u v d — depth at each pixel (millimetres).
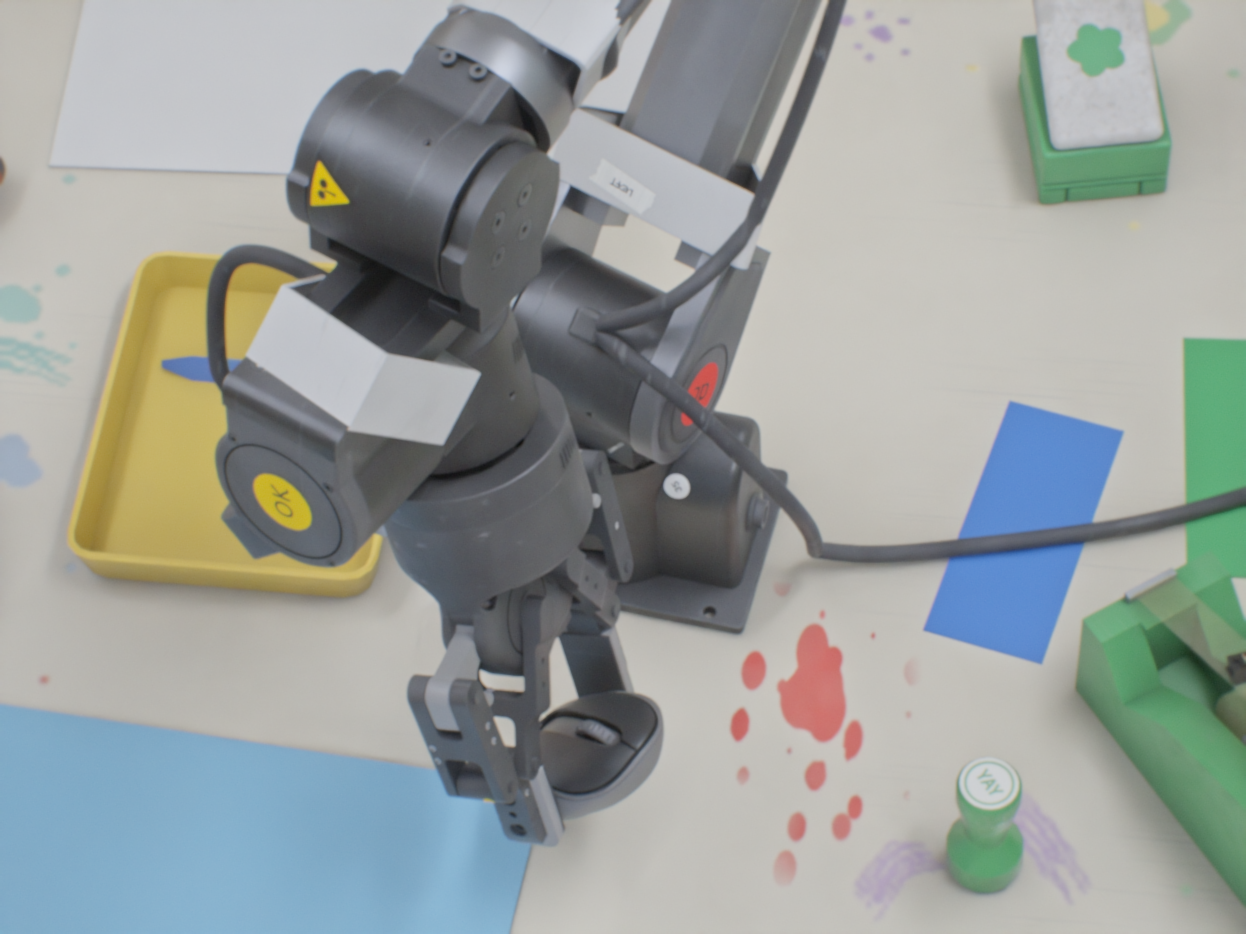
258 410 1141
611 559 1339
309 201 1146
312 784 1397
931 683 1410
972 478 1465
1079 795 1378
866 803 1381
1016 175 1556
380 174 1129
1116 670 1361
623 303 1334
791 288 1527
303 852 1380
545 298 1338
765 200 1295
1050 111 1518
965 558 1441
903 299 1520
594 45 1150
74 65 1619
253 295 1535
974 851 1341
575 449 1243
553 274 1343
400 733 1410
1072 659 1413
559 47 1149
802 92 1272
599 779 1291
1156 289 1516
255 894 1370
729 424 1391
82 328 1534
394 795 1392
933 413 1485
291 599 1449
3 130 1600
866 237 1540
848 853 1369
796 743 1398
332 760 1403
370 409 1135
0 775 1407
